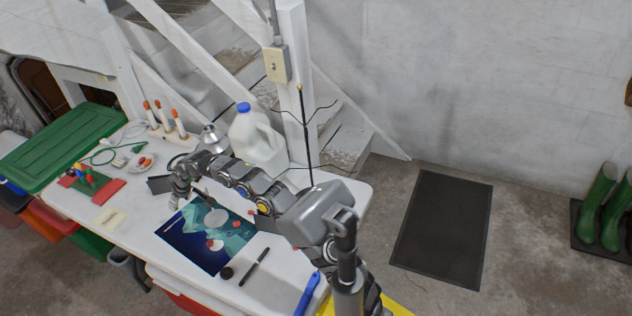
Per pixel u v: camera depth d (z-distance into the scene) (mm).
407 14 1838
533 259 1793
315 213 462
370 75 2169
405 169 2355
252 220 1166
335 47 2150
